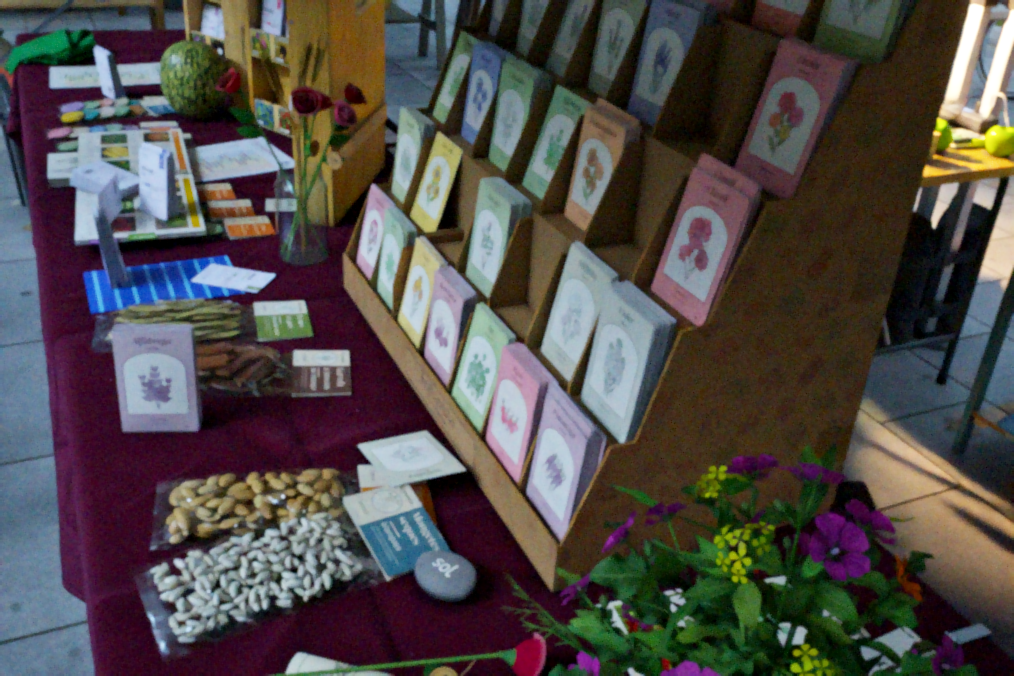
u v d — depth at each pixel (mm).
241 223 1808
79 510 1113
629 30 1157
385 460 1179
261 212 1872
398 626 968
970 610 2102
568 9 1301
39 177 1960
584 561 1020
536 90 1239
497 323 1164
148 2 4675
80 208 1767
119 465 1164
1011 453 2644
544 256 1175
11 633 1883
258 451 1206
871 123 905
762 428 1043
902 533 2317
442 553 1026
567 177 1180
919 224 2932
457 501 1145
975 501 2445
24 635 1881
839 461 1129
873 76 880
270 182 2015
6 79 3367
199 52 2259
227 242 1742
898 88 899
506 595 1015
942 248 3043
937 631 1008
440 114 1502
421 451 1200
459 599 987
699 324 955
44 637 1880
